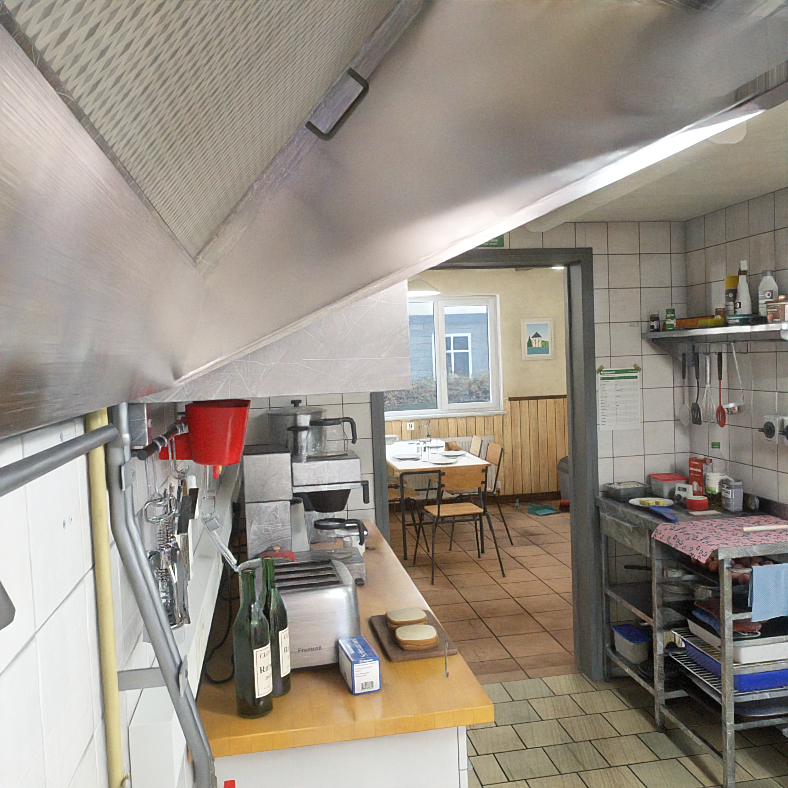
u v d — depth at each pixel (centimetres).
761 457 312.9
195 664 122.4
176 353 67.5
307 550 273.7
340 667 173.3
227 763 154.8
